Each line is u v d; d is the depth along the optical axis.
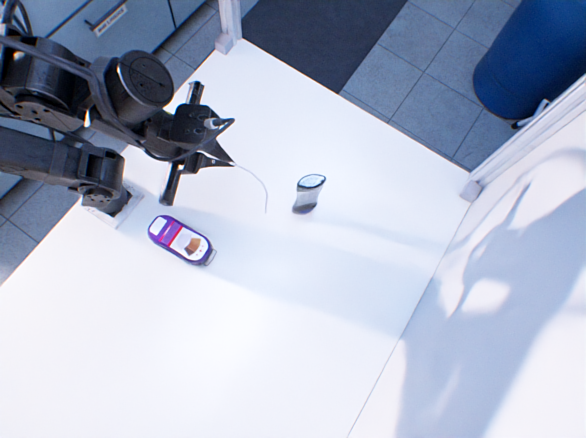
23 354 0.669
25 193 1.507
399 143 0.847
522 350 0.360
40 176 0.594
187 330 0.701
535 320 0.369
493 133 1.751
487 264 0.551
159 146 0.505
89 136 1.597
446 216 0.805
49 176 0.590
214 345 0.697
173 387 0.672
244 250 0.752
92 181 0.612
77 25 1.249
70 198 1.515
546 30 1.370
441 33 1.895
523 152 0.672
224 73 0.865
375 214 0.794
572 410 0.269
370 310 0.737
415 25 1.898
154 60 0.433
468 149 1.717
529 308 0.390
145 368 0.678
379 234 0.782
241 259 0.746
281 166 0.810
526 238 0.487
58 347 0.677
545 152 0.599
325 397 0.686
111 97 0.418
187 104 0.466
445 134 1.730
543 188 0.528
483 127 1.756
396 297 0.748
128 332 0.693
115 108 0.426
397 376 0.620
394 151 0.840
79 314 0.695
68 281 0.710
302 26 1.840
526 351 0.354
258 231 0.765
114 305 0.704
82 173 0.606
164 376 0.676
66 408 0.650
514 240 0.516
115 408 0.656
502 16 1.957
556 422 0.275
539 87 1.553
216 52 0.879
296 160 0.816
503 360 0.379
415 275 0.763
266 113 0.843
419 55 1.846
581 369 0.283
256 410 0.672
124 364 0.677
